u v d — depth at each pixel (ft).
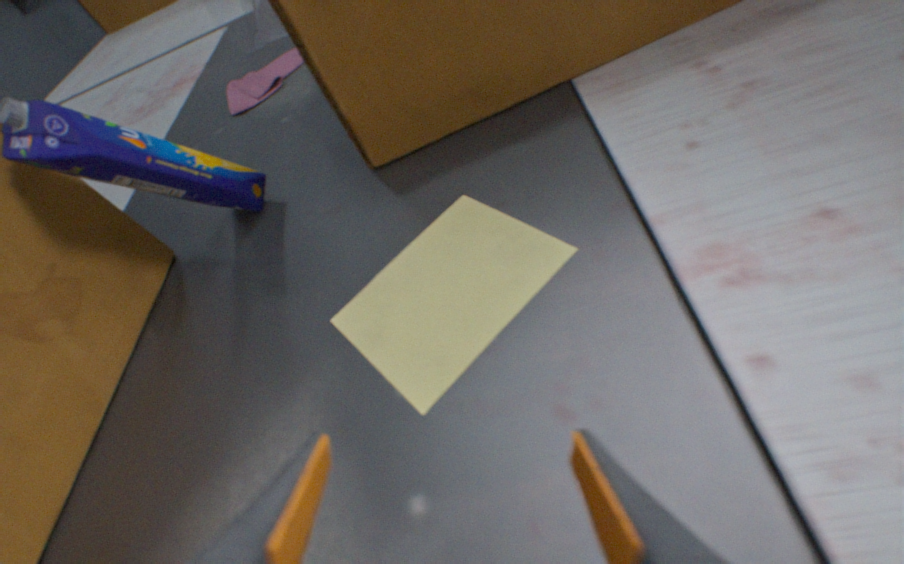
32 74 12.274
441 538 0.608
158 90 2.352
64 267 0.973
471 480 0.640
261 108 1.723
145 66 2.759
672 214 0.789
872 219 0.662
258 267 1.120
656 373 0.639
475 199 0.991
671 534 0.271
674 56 1.046
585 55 1.084
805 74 0.874
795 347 0.597
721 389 0.598
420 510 0.639
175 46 2.803
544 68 1.085
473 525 0.604
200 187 1.092
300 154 1.394
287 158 1.408
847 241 0.656
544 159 0.990
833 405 0.545
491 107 1.131
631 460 0.585
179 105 2.086
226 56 2.291
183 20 3.174
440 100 1.084
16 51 12.014
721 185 0.789
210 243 1.266
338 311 0.932
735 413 0.576
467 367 0.749
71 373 0.937
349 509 0.676
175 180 1.032
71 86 3.160
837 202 0.697
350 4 0.886
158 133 1.958
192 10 3.272
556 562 0.548
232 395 0.895
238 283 1.109
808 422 0.544
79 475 0.910
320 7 0.878
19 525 0.796
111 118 2.345
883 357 0.557
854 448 0.514
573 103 1.073
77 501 0.871
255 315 1.015
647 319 0.691
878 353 0.561
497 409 0.688
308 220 1.166
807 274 0.648
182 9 3.424
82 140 0.850
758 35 0.989
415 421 0.724
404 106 1.074
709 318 0.659
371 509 0.664
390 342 0.835
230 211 1.335
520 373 0.710
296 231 1.155
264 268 1.109
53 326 0.925
